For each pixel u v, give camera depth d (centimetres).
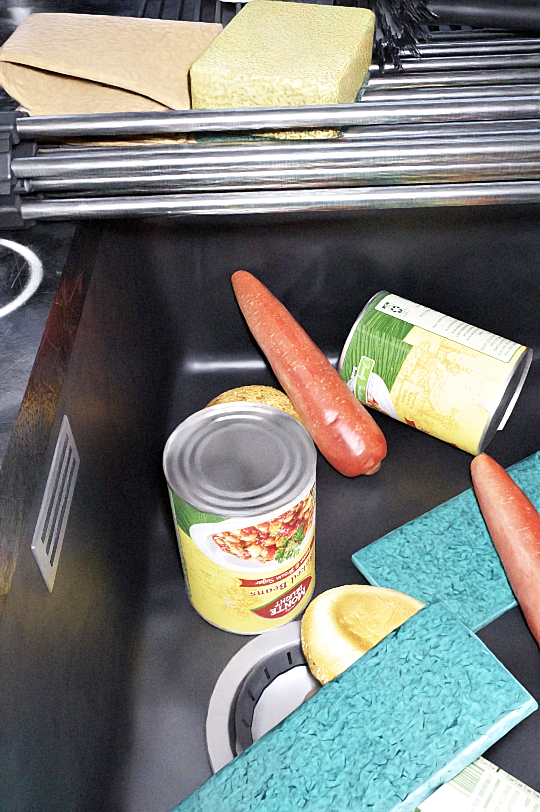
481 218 50.7
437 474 50.6
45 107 37.5
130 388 45.6
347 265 53.0
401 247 52.1
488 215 50.5
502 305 55.2
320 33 37.5
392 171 33.3
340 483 50.3
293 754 33.0
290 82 33.7
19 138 32.3
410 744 30.1
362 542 47.0
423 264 53.0
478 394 47.1
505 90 41.2
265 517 36.2
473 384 47.2
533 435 52.7
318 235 51.4
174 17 51.6
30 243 33.4
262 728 40.1
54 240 33.5
